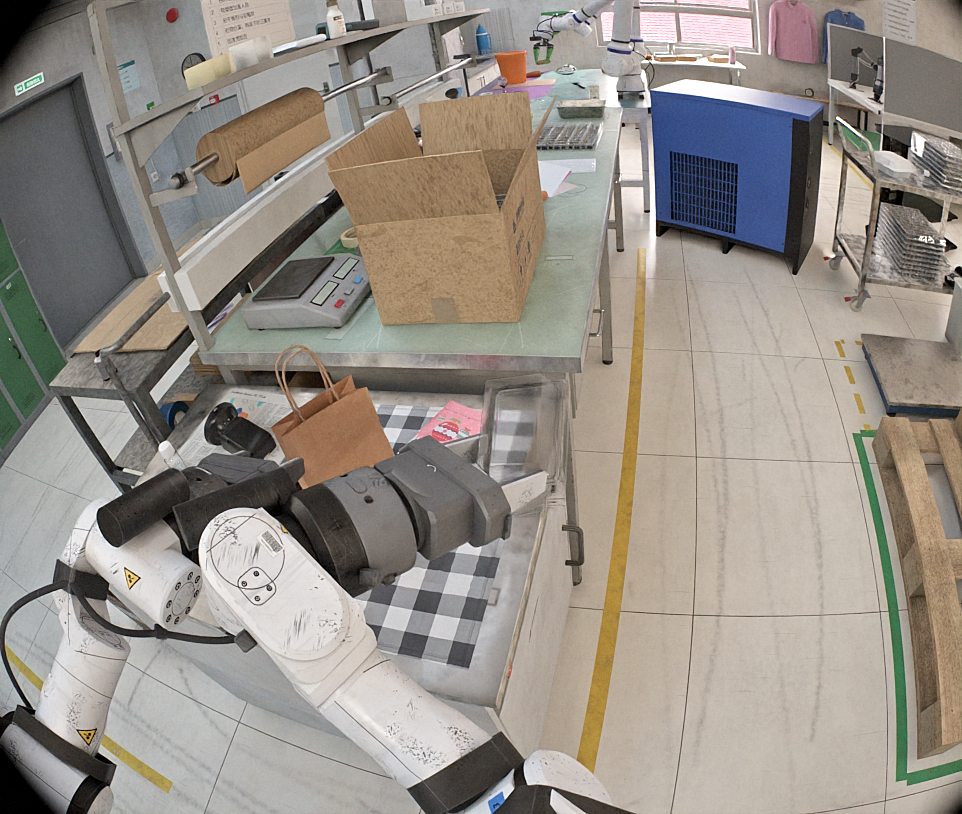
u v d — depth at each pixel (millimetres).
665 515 1679
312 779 1149
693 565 1527
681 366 2198
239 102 3765
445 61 2459
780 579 1429
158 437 1160
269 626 288
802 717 1100
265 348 1163
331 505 368
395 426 1015
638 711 1225
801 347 2188
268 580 304
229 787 1110
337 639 305
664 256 2902
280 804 1083
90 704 307
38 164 2780
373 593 752
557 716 1251
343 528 361
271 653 288
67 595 329
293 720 1201
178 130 4002
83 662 312
